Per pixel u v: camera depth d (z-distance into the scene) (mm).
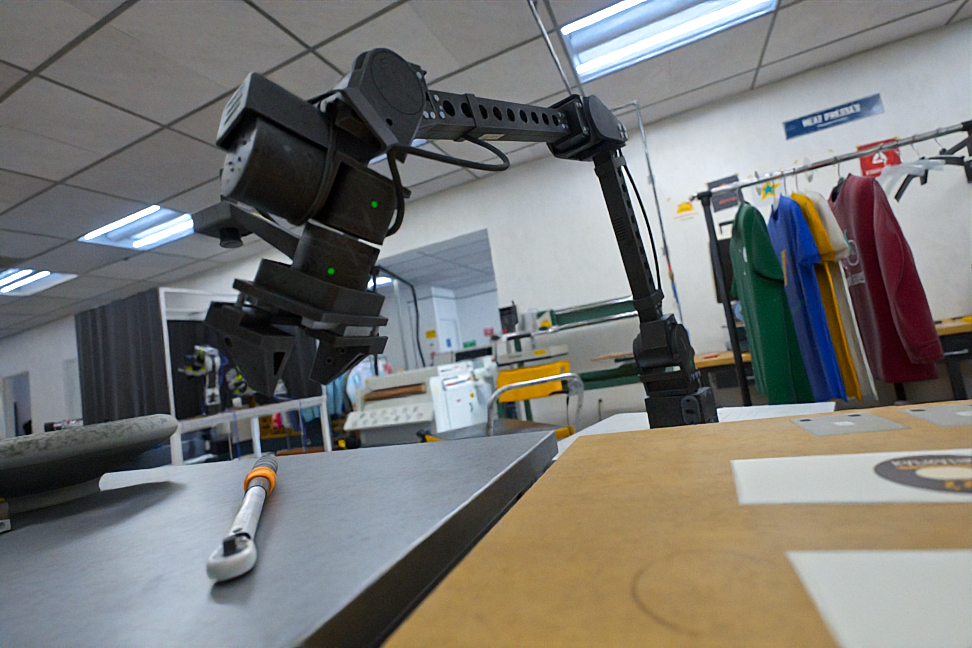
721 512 230
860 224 1350
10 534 459
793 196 1480
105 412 2874
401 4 2124
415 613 181
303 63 2403
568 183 3986
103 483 745
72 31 1981
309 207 288
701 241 3569
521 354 3198
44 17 1884
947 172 3016
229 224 349
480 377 6142
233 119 266
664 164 3689
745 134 3472
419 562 257
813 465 276
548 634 154
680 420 742
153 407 2719
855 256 1428
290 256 329
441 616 176
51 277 5270
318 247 305
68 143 2750
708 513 232
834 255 1275
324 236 305
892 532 184
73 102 2412
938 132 1408
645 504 259
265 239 334
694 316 3573
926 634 126
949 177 3012
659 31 2771
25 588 287
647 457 359
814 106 3308
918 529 183
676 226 3640
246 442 10306
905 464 254
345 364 363
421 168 3894
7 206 3369
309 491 434
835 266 1364
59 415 6874
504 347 7105
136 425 629
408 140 330
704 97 3465
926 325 1204
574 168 3969
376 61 319
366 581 219
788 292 1622
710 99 3511
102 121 2602
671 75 3095
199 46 2178
